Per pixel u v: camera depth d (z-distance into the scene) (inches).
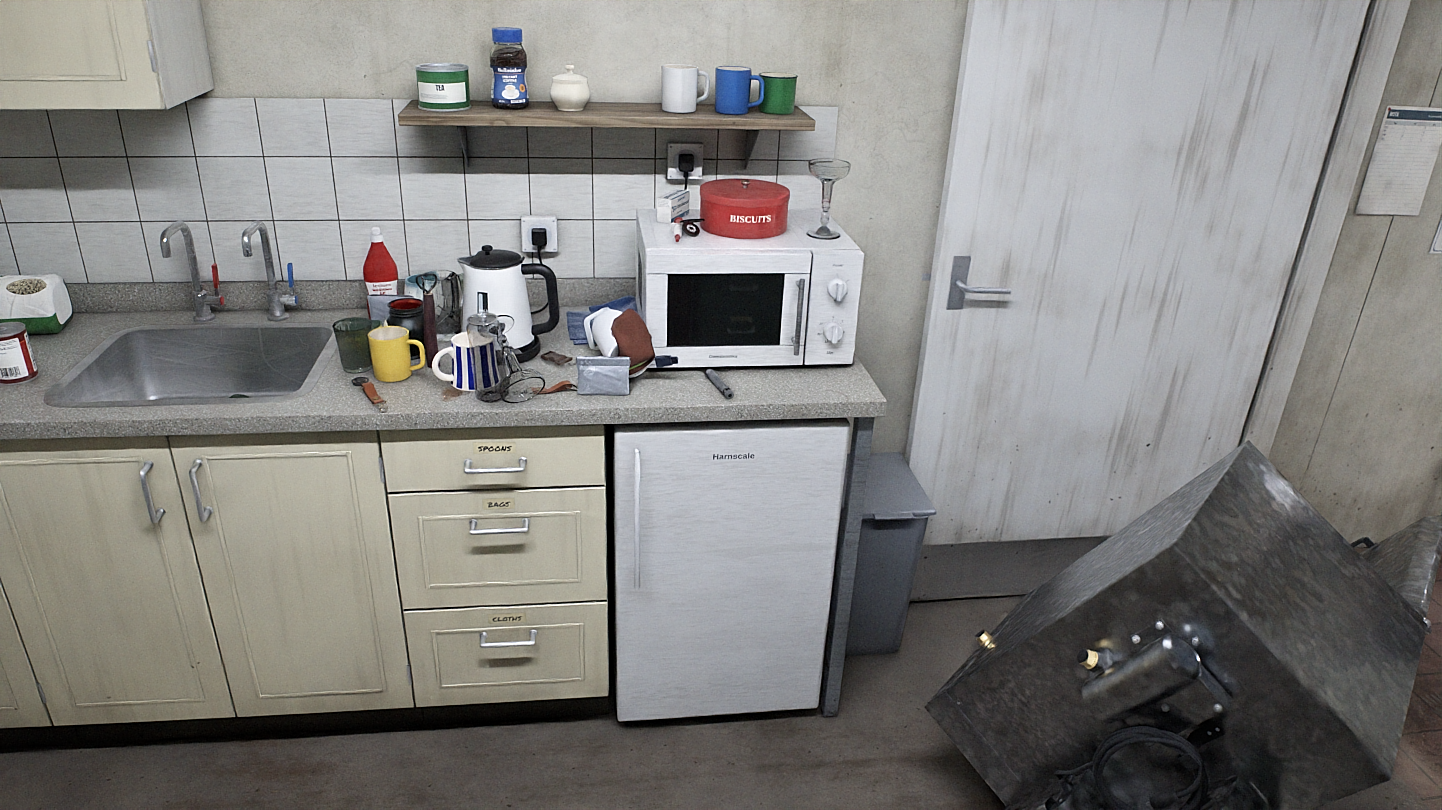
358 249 90.59
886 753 91.04
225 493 75.31
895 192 95.74
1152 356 101.52
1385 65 92.64
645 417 76.35
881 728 93.96
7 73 69.68
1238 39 87.66
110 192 85.19
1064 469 106.40
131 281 88.89
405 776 86.11
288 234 89.07
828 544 85.14
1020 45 85.25
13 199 84.23
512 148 88.50
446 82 79.61
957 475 104.75
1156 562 64.35
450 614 83.25
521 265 81.20
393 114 85.75
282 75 83.31
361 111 85.25
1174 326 100.27
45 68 69.92
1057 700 73.00
